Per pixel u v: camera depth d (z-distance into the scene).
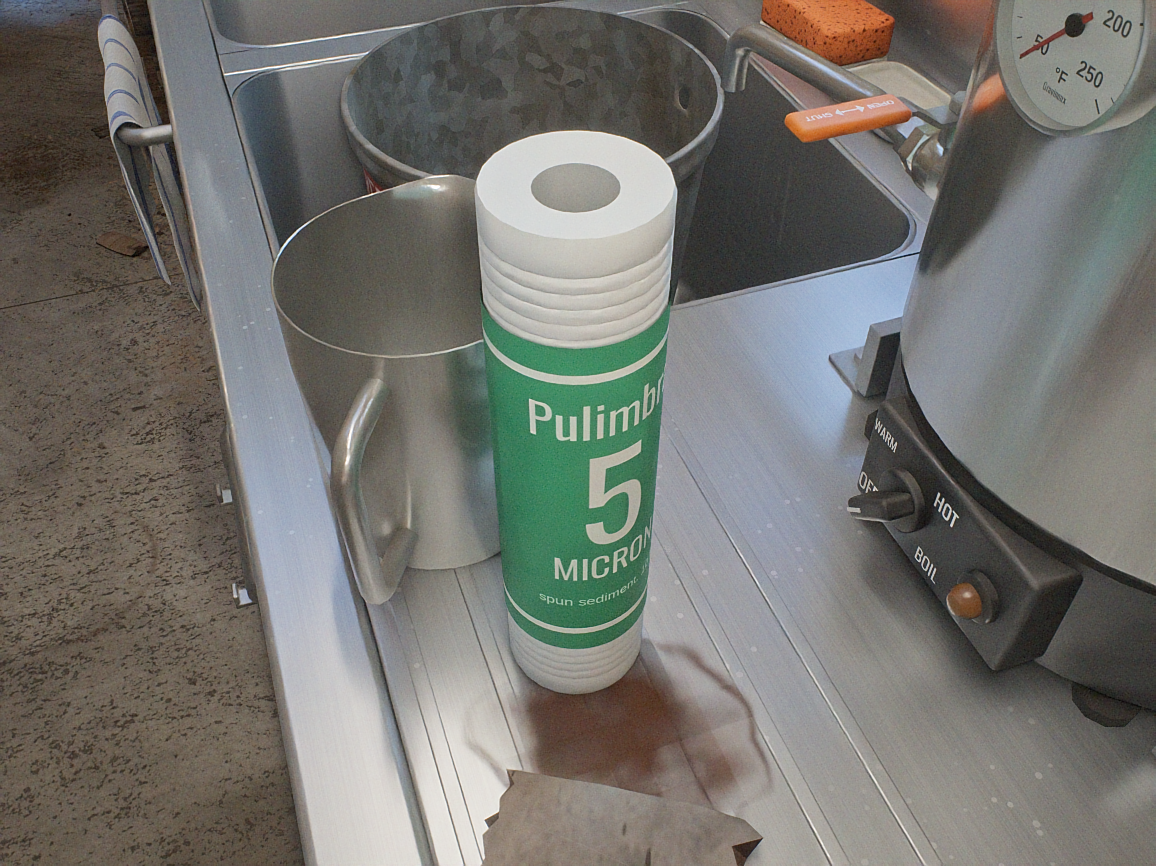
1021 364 0.407
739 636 0.507
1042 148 0.368
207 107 0.864
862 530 0.552
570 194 0.344
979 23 0.831
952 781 0.455
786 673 0.492
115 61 1.030
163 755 1.436
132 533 1.707
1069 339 0.383
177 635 1.570
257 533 0.551
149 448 1.839
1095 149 0.346
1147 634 0.435
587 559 0.408
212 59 0.923
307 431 0.604
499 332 0.341
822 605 0.519
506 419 0.369
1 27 2.979
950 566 0.482
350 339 0.546
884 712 0.478
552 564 0.412
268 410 0.616
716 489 0.573
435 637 0.506
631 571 0.429
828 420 0.610
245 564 0.754
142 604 1.610
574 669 0.465
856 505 0.505
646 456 0.385
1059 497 0.419
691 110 0.892
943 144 0.552
